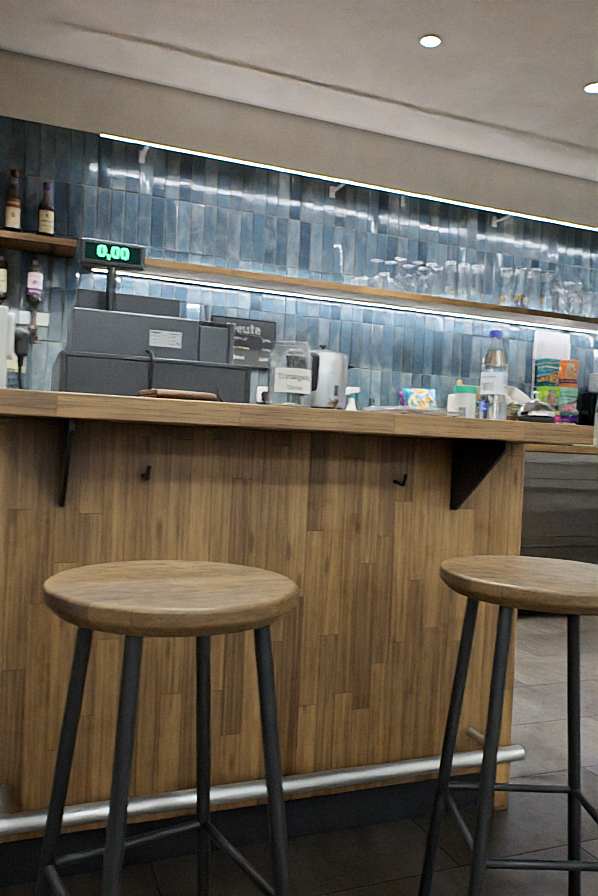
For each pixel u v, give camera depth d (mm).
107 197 3510
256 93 3638
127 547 1392
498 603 1059
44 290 3417
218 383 1603
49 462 1336
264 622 865
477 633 1691
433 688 1652
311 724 1543
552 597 1012
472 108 3694
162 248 3614
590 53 3139
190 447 1431
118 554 1386
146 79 3545
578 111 3675
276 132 3814
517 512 1723
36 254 3403
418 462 1621
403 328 4126
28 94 3368
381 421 1337
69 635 1357
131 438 1389
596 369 4642
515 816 1703
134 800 1274
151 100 3574
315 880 1419
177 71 3454
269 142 3801
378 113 3797
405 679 1624
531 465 3702
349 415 1313
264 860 1479
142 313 1716
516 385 4418
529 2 2802
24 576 1326
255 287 3726
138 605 812
